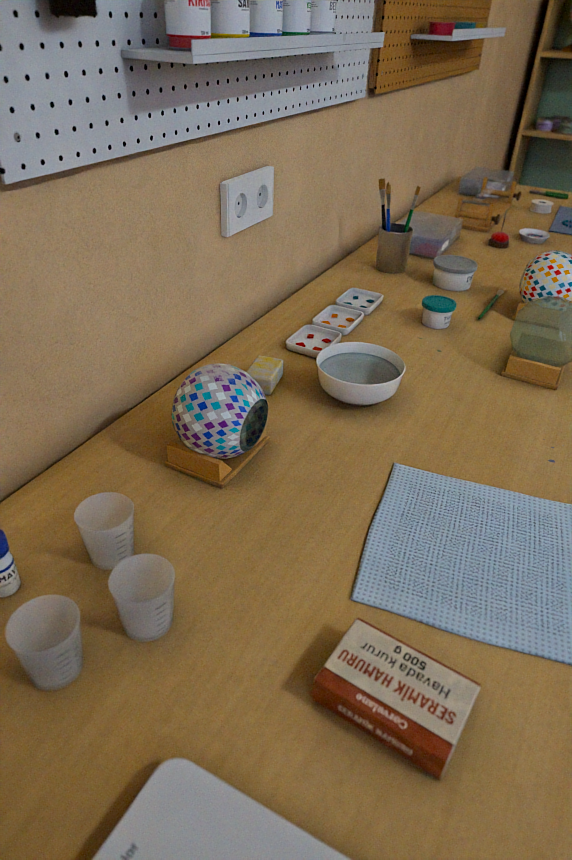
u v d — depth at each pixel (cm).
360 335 111.5
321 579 63.9
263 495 74.4
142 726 50.3
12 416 72.2
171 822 42.9
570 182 316.6
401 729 47.8
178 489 74.8
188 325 99.3
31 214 66.0
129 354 88.1
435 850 43.6
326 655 56.4
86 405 83.2
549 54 269.1
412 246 150.5
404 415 90.1
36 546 66.2
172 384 95.0
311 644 57.3
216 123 86.2
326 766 48.2
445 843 44.0
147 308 88.6
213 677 54.2
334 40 89.1
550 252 115.1
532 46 278.1
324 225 134.8
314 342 107.9
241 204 101.9
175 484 75.5
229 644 57.0
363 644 54.0
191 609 60.1
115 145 70.7
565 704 53.3
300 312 118.9
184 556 65.8
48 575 63.0
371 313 119.7
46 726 50.0
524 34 255.6
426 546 68.1
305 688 53.6
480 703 53.0
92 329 79.8
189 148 86.0
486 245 157.2
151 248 85.3
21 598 60.5
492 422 89.4
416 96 162.0
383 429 87.0
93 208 73.5
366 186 149.9
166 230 87.0
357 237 155.0
